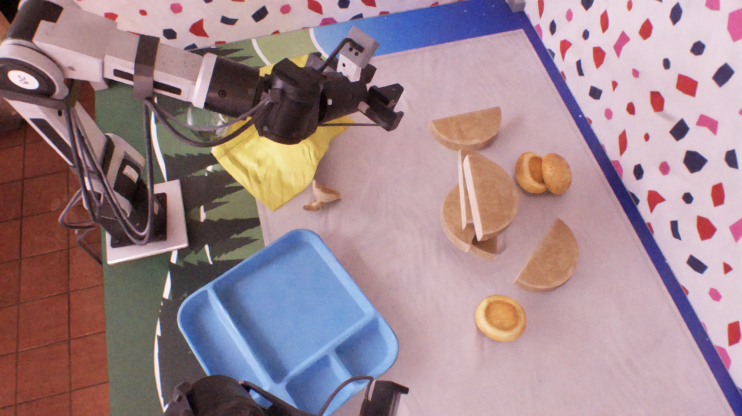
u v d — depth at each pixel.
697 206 0.784
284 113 0.557
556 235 0.862
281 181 0.929
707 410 0.768
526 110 1.018
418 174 0.945
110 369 0.778
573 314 0.832
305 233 0.867
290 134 0.575
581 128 1.002
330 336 0.805
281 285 0.841
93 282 1.708
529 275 0.831
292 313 0.820
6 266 1.726
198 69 0.539
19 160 1.916
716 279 0.778
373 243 0.881
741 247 0.720
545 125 1.002
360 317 0.820
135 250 0.855
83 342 1.618
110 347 0.792
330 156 0.958
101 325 1.644
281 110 0.556
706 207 0.767
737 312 0.752
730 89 0.680
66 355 1.599
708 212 0.765
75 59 0.497
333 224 0.895
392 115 0.665
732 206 0.720
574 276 0.862
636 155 0.893
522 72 1.062
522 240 0.890
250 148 0.956
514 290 0.848
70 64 0.504
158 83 0.530
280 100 0.539
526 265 0.838
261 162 0.945
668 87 0.786
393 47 1.086
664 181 0.841
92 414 1.523
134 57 0.515
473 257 0.873
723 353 0.797
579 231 0.900
